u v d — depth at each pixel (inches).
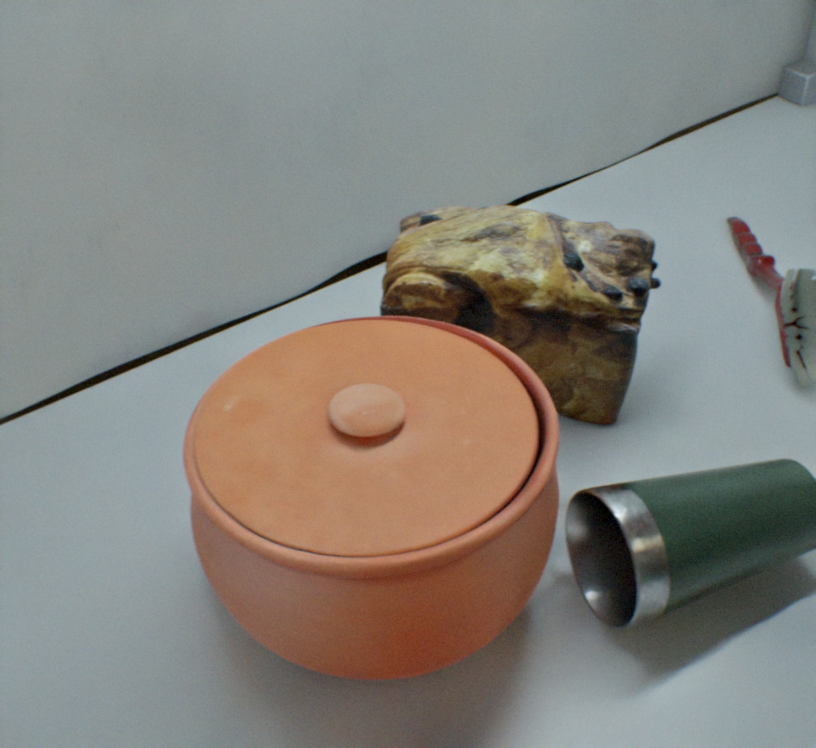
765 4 46.23
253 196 35.27
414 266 31.10
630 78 43.15
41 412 34.12
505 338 31.40
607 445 32.09
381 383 26.29
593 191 43.52
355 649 23.50
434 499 23.38
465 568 23.12
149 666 26.58
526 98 40.79
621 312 29.72
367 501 23.32
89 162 31.53
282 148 35.01
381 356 27.13
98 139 31.32
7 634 27.47
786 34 48.01
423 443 24.67
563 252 30.08
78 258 32.94
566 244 30.33
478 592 23.48
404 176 39.12
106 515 30.57
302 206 36.78
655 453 31.76
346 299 38.31
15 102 29.39
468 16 36.79
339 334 27.89
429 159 39.23
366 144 37.51
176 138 32.69
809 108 48.51
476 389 26.17
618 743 24.53
